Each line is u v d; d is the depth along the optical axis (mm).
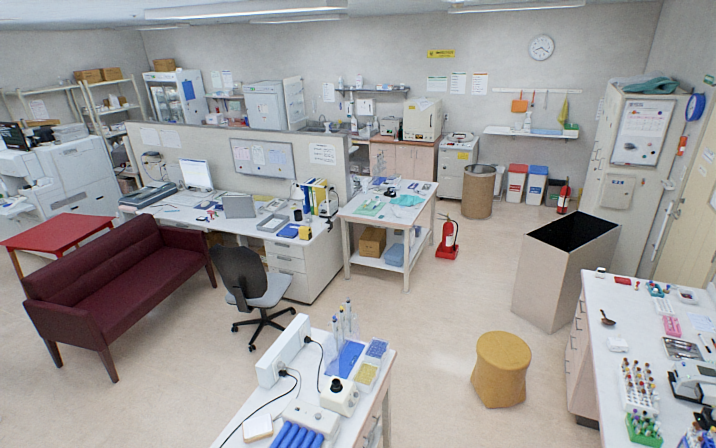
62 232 3779
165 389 2931
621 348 1969
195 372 3067
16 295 4095
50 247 3509
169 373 3068
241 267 2876
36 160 4253
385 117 6069
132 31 7285
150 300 3231
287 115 6310
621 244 3769
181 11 2256
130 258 3538
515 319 3464
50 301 2911
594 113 5097
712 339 2021
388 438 2302
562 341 3206
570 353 2745
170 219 3945
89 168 4637
